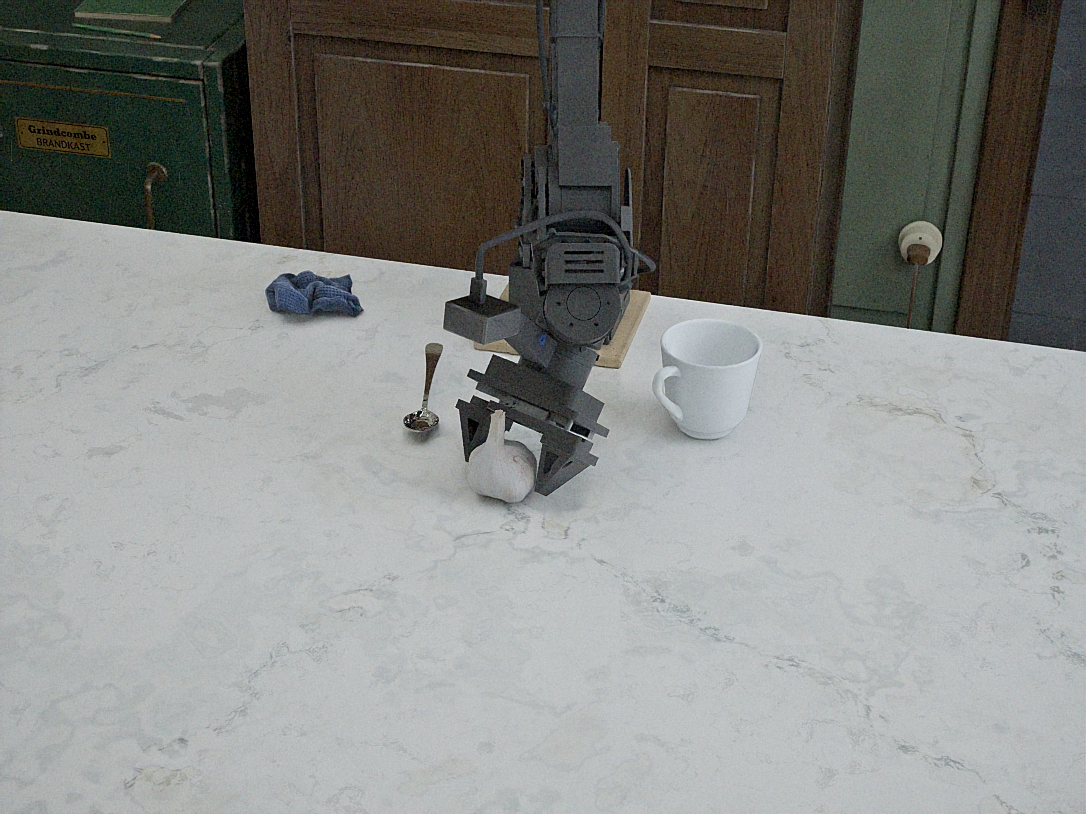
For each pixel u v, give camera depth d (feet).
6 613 4.367
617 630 4.342
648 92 7.849
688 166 7.959
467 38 7.896
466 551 4.607
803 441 5.070
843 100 8.998
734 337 5.089
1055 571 4.564
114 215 8.919
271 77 8.223
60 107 8.679
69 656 4.232
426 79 8.053
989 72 9.176
